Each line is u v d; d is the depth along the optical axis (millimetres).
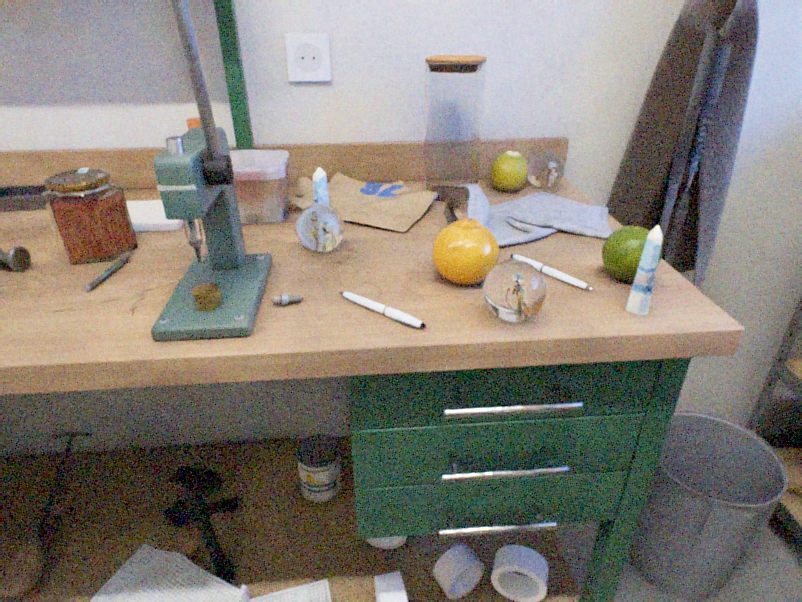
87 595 1083
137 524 1229
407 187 1014
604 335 611
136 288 714
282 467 1377
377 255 802
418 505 770
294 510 1261
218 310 627
